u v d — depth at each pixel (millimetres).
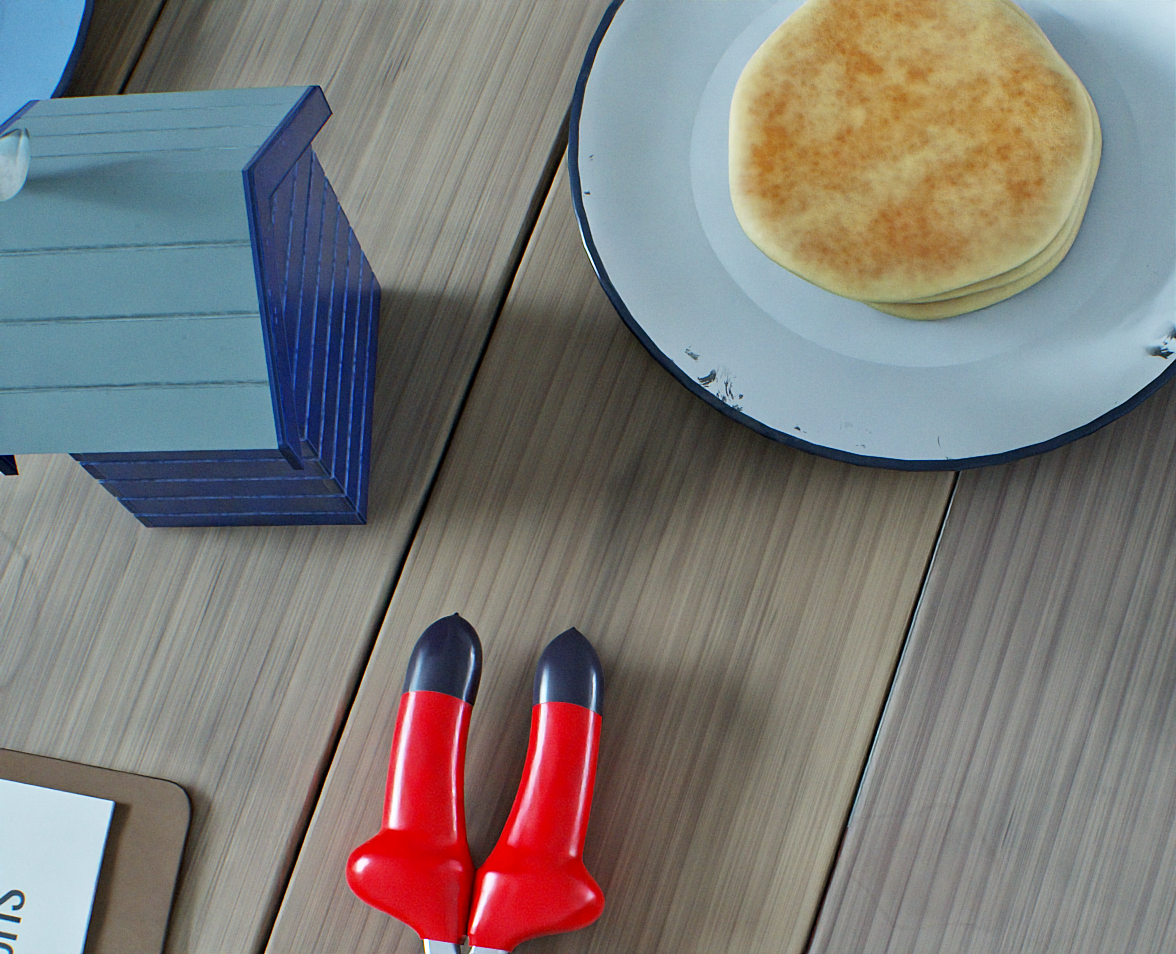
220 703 619
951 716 618
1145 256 641
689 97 654
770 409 622
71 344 498
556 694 594
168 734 617
